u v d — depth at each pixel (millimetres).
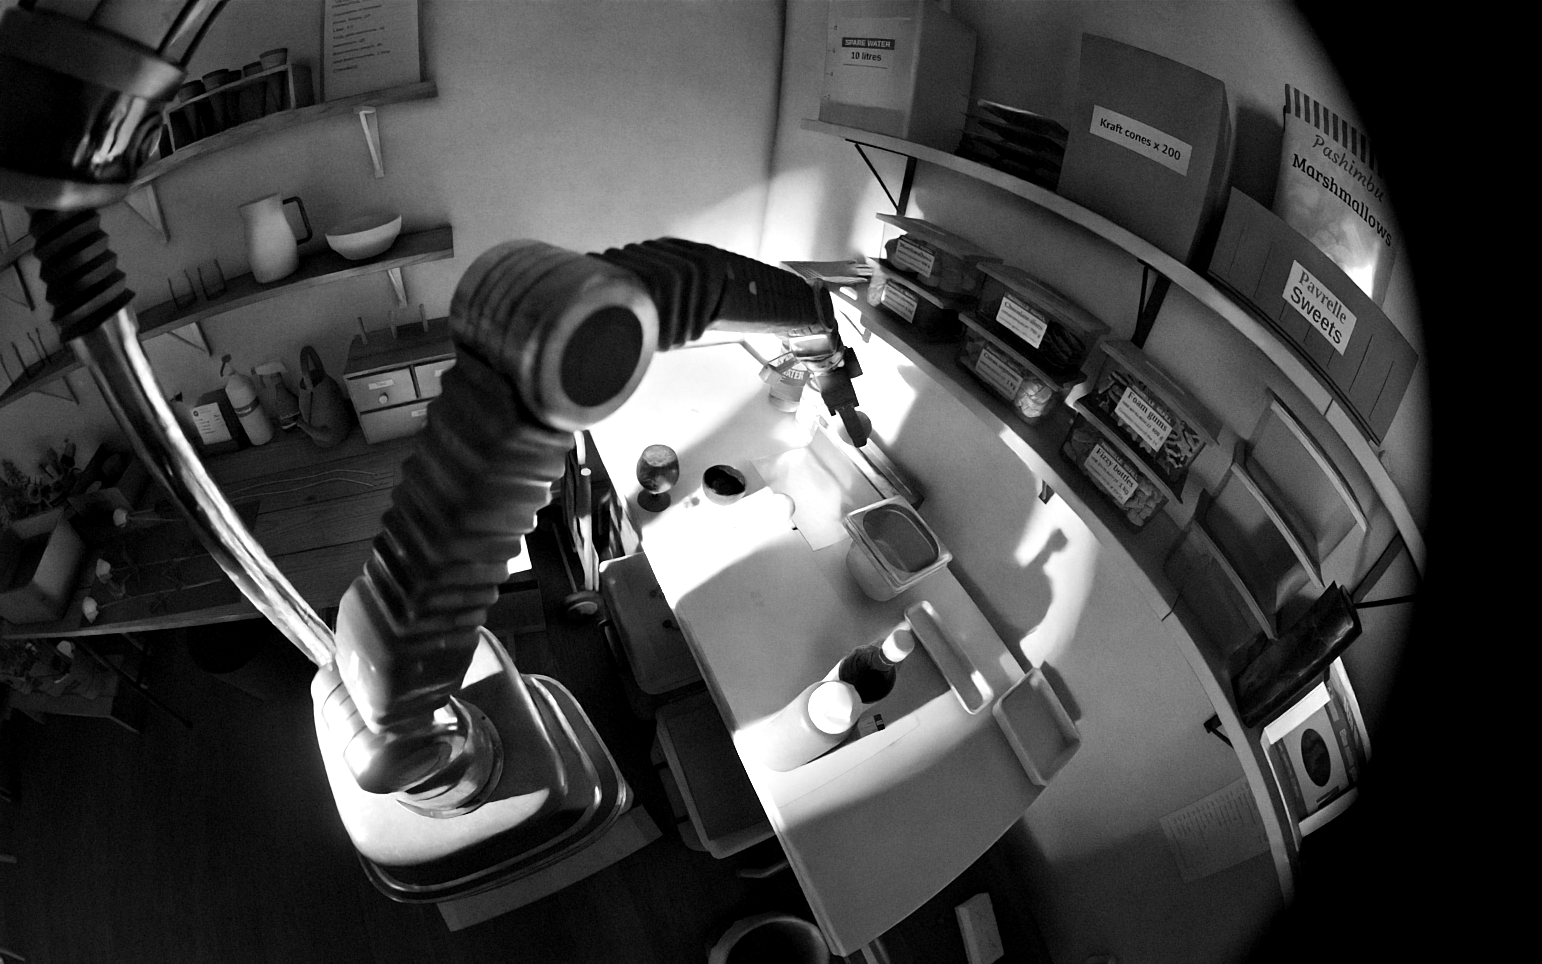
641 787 1131
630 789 958
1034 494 649
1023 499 675
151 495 924
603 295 245
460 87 843
